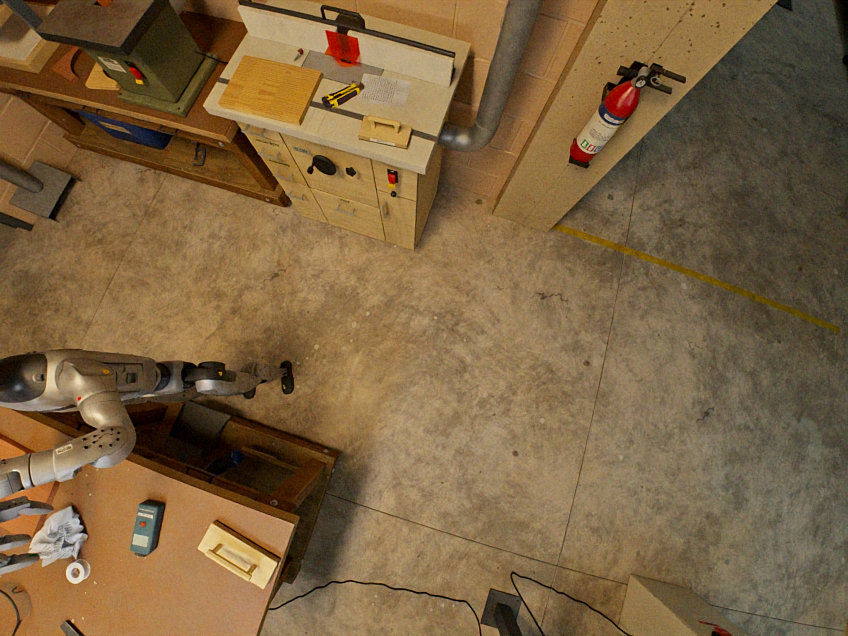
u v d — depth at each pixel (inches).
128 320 65.95
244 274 68.75
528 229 73.18
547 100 45.55
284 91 35.99
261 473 54.99
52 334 64.72
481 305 69.40
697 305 71.39
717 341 69.96
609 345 68.81
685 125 80.99
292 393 64.53
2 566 15.72
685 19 27.32
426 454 63.31
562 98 40.10
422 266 70.54
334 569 58.76
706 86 84.13
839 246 76.40
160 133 63.49
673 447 65.21
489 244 72.11
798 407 67.79
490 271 70.92
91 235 69.17
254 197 68.15
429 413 64.81
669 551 61.26
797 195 78.67
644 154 78.52
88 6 32.62
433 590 58.69
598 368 67.78
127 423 21.41
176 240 69.64
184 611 27.88
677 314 70.77
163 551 28.79
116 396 22.17
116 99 44.06
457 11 37.56
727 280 72.92
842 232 77.30
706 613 51.01
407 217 52.82
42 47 43.78
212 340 65.87
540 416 65.48
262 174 59.42
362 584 58.45
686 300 71.50
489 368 66.94
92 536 28.70
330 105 36.16
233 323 66.70
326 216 63.50
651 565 60.67
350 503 61.09
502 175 65.27
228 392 40.98
